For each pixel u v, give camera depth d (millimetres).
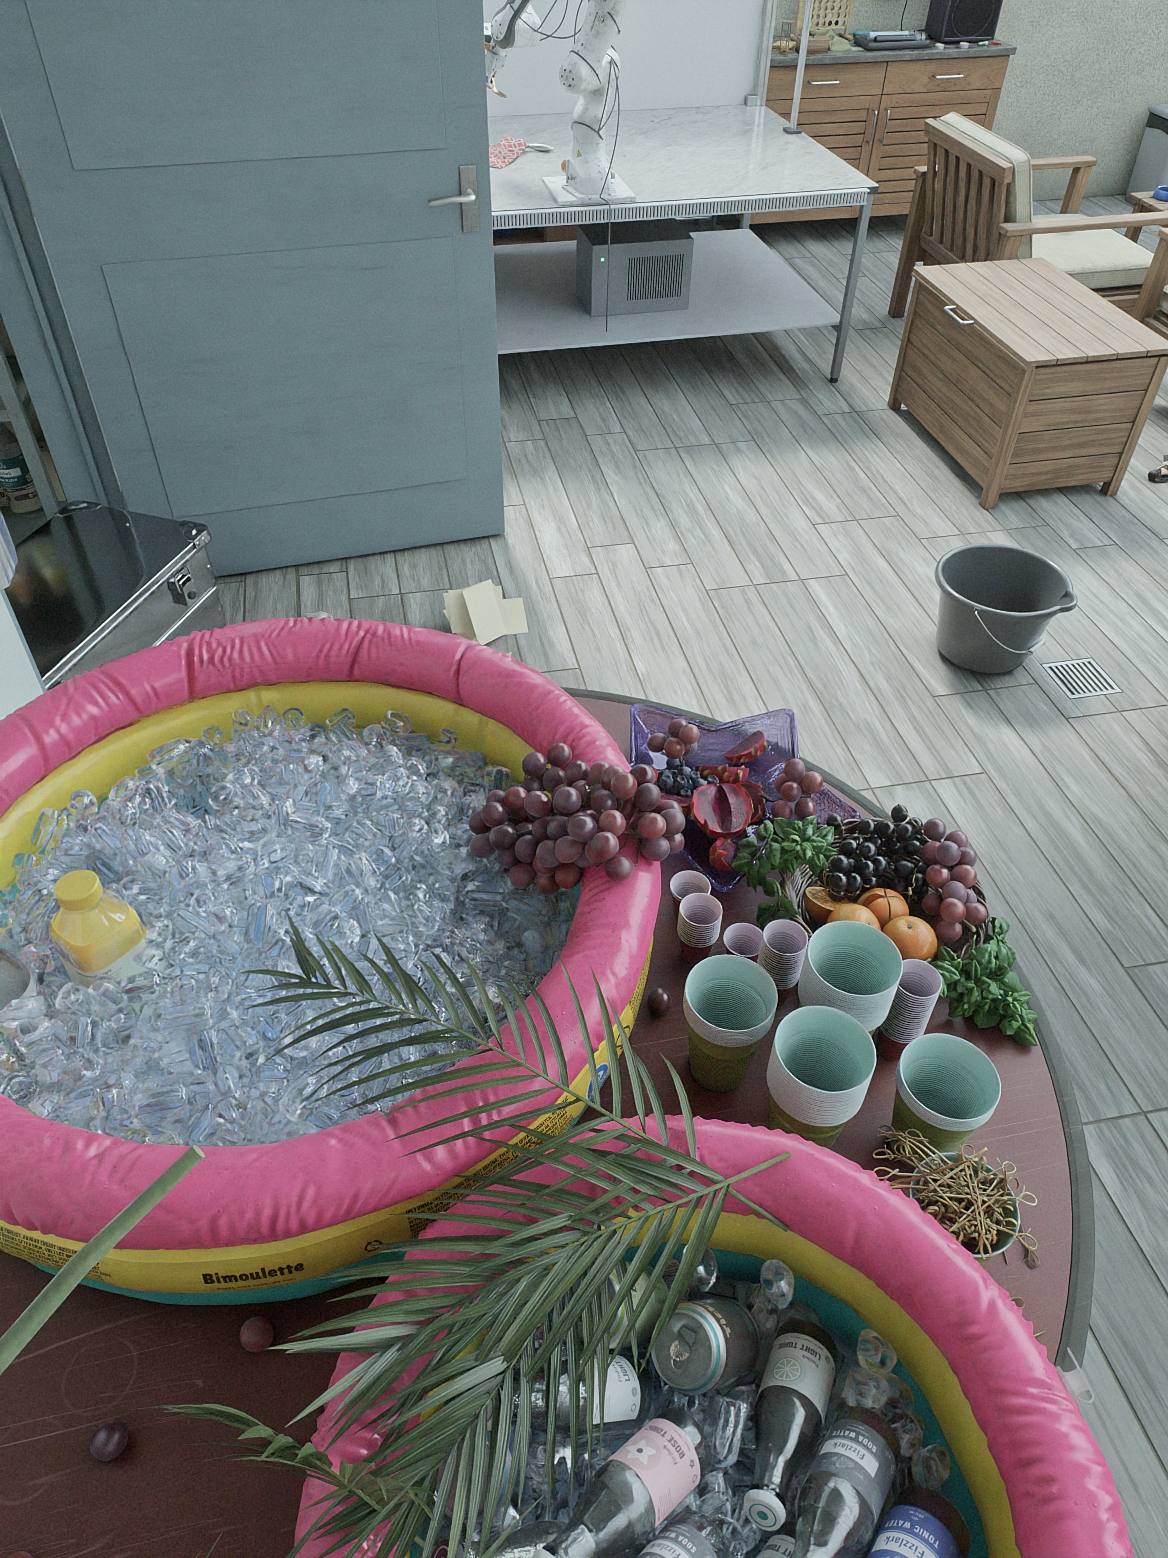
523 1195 910
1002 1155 1169
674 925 1389
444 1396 789
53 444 2928
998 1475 845
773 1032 1275
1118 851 2504
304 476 3134
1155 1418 1661
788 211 5375
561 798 1163
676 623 3138
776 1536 859
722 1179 930
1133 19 5563
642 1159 926
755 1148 956
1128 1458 1623
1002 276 3795
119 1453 947
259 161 2598
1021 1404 813
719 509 3614
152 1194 338
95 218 2574
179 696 1428
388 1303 846
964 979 1252
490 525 3430
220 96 2491
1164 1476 1608
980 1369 839
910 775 2681
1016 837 2532
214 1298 1015
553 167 3989
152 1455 959
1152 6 5543
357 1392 789
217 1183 900
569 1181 912
